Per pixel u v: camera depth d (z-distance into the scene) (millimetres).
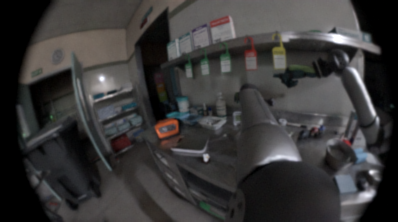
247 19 463
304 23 270
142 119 2008
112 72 1578
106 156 1276
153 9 874
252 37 327
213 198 399
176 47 664
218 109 709
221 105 691
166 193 921
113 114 1383
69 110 1613
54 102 1015
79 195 393
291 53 403
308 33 187
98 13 641
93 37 983
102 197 636
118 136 1653
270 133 96
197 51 500
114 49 1487
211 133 575
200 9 593
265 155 78
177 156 419
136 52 1496
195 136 535
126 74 1863
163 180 1111
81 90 930
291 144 83
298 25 300
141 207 693
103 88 1465
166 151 459
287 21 330
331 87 296
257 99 202
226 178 285
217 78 755
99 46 1174
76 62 690
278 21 363
